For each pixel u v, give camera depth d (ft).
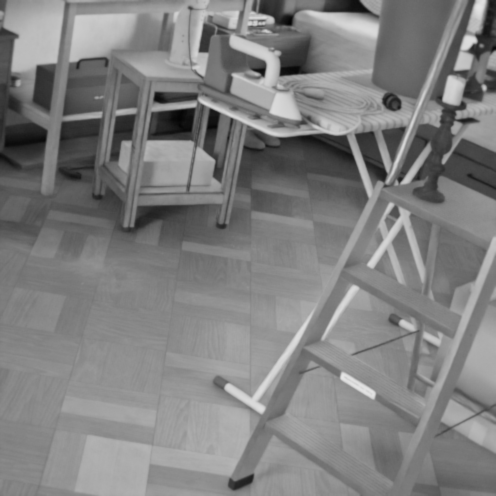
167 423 9.507
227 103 8.207
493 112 9.611
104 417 9.409
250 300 12.033
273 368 10.025
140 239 13.004
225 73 8.219
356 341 11.580
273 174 15.965
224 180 13.519
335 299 8.493
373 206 8.258
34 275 11.643
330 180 16.177
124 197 12.995
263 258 13.136
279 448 9.457
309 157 16.996
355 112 8.485
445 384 7.743
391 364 11.241
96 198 13.872
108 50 15.753
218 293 12.051
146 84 12.366
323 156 17.170
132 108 14.285
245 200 14.797
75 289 11.521
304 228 14.251
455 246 14.641
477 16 18.641
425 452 7.906
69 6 12.752
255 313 11.765
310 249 13.646
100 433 9.174
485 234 7.707
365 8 18.819
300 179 15.977
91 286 11.653
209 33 16.308
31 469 8.521
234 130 13.231
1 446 8.723
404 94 9.277
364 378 8.171
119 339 10.717
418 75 9.183
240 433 9.569
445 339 10.145
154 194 13.128
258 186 15.388
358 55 16.691
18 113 13.873
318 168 16.585
